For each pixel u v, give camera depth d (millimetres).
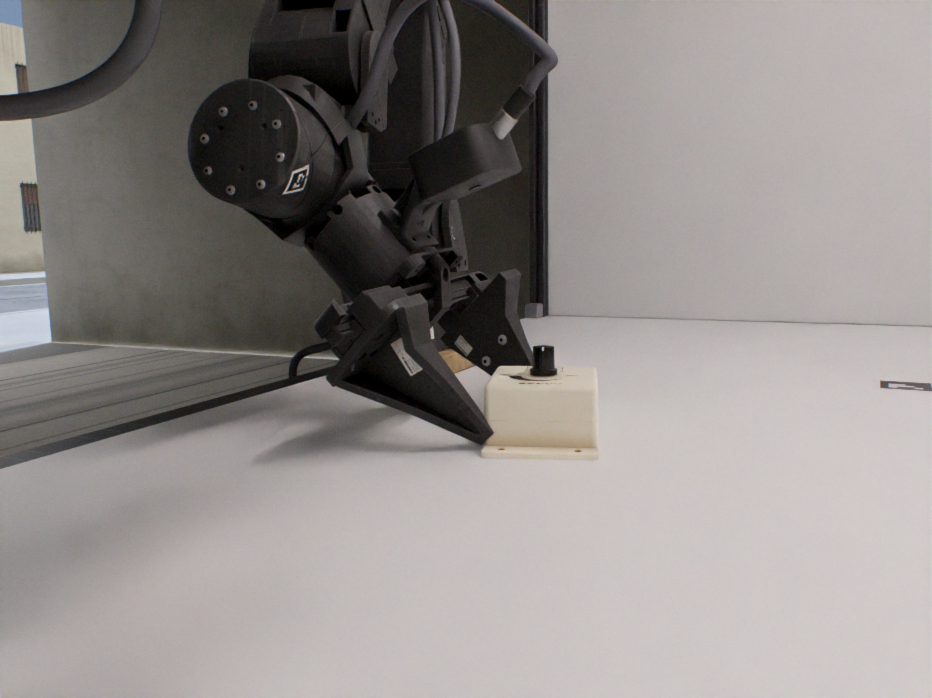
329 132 436
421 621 240
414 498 351
